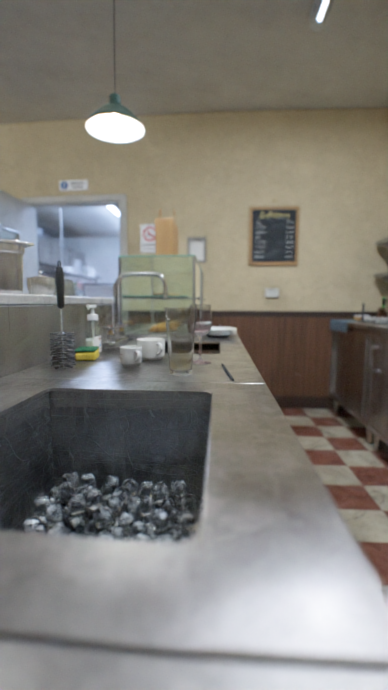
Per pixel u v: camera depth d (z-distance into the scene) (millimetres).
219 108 3156
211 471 359
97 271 9607
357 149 3150
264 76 2688
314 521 275
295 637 176
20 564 227
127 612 192
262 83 2777
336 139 3154
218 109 3173
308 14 2073
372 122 3109
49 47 2358
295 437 450
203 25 2175
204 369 913
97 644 175
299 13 2067
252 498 308
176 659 166
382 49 2354
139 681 155
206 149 3262
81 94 2927
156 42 2326
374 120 3105
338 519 277
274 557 235
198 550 243
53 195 3438
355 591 205
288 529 265
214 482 337
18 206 3232
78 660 164
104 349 1299
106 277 9607
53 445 727
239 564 229
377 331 2354
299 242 3301
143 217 3393
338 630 180
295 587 209
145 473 717
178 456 706
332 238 3270
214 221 3342
